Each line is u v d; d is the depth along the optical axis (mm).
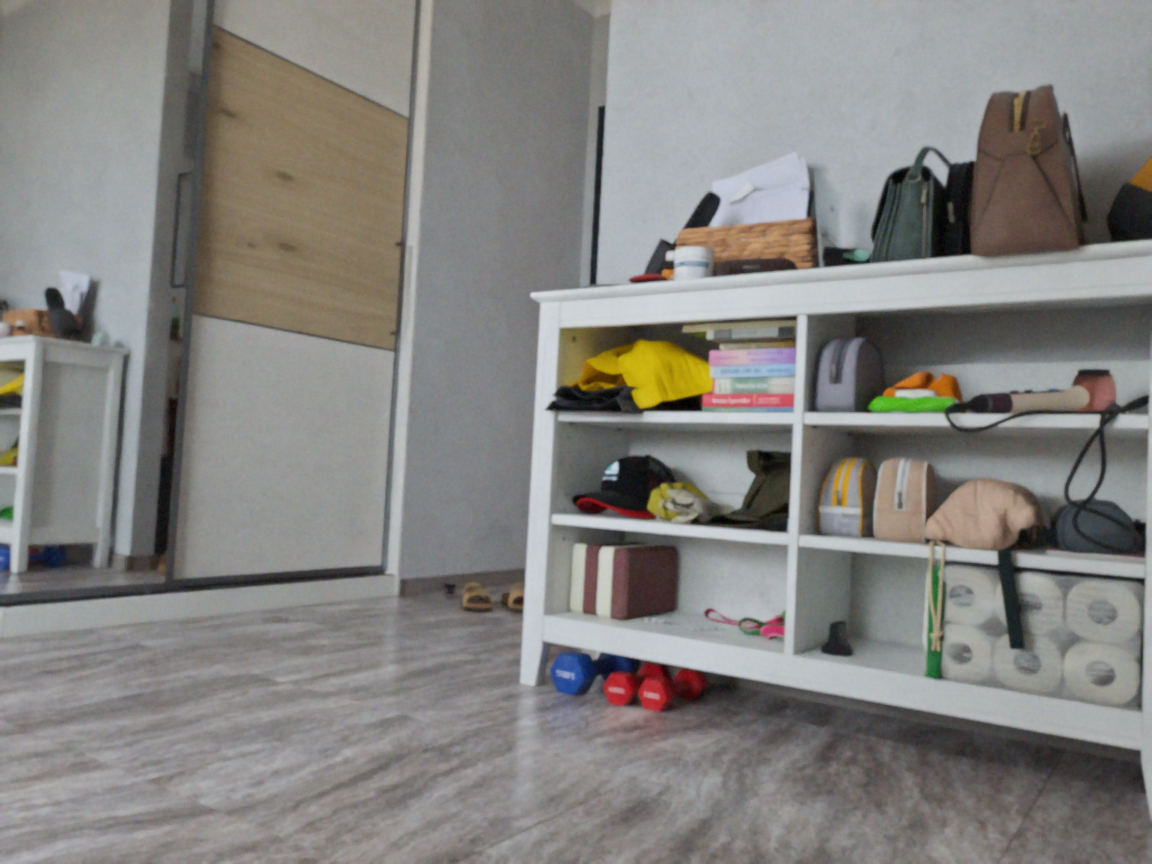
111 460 2411
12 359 2209
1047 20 1819
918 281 1577
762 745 1630
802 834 1226
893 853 1178
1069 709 1406
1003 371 1784
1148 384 1646
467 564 3543
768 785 1416
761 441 2058
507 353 3722
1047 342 1780
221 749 1452
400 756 1464
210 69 2673
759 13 2176
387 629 2573
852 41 2042
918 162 1591
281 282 2887
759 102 2161
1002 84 1858
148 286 2487
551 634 1961
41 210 2258
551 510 1991
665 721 1757
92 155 2358
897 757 1600
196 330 2651
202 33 2606
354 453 3145
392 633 2517
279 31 2867
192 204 2544
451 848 1121
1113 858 1199
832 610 1834
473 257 3543
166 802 1221
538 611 1980
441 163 3389
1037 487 1737
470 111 3515
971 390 1815
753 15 2185
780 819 1276
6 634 2195
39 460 2263
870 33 2020
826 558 1800
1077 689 1410
